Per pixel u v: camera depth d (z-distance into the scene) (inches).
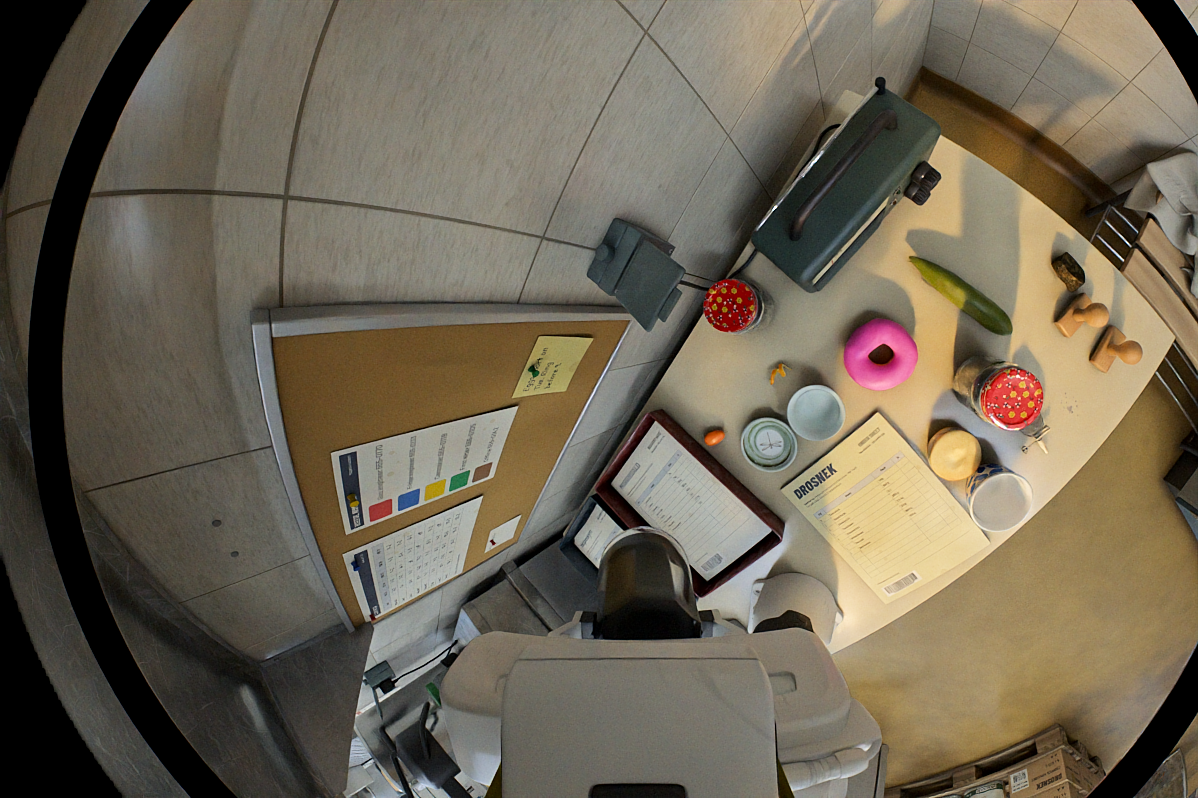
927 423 16.74
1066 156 22.74
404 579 16.95
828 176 11.34
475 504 18.31
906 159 11.02
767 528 21.97
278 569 9.08
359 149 5.33
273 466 7.44
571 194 10.99
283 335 5.67
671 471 25.31
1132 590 21.66
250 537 7.43
